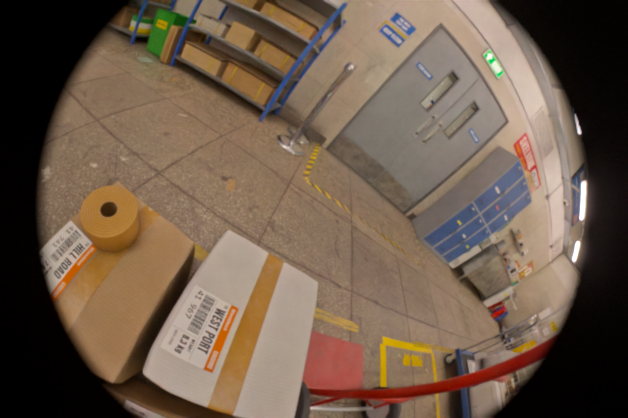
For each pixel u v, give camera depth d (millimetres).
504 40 994
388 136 2104
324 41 1565
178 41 1234
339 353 691
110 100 670
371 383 652
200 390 186
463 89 1553
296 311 405
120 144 620
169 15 1031
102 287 190
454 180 2249
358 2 1233
